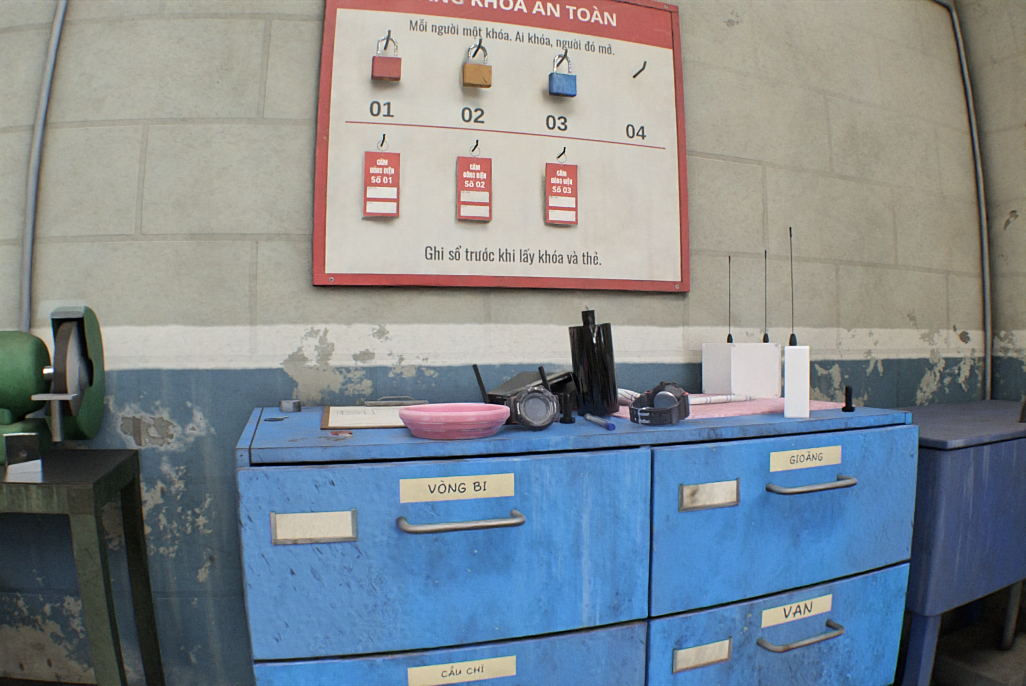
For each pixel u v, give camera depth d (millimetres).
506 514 762
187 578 1113
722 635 855
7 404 832
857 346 1564
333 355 1196
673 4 1404
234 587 1140
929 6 1684
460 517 746
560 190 1291
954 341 1684
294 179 1169
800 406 936
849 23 1570
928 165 1654
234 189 1137
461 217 1232
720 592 852
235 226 1139
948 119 1689
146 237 1089
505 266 1277
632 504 810
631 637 813
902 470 954
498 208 1271
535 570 773
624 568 808
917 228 1634
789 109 1500
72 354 867
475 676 751
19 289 1014
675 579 831
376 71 1161
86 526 757
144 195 1086
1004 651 1360
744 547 862
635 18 1358
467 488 748
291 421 944
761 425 889
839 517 914
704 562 844
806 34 1522
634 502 811
